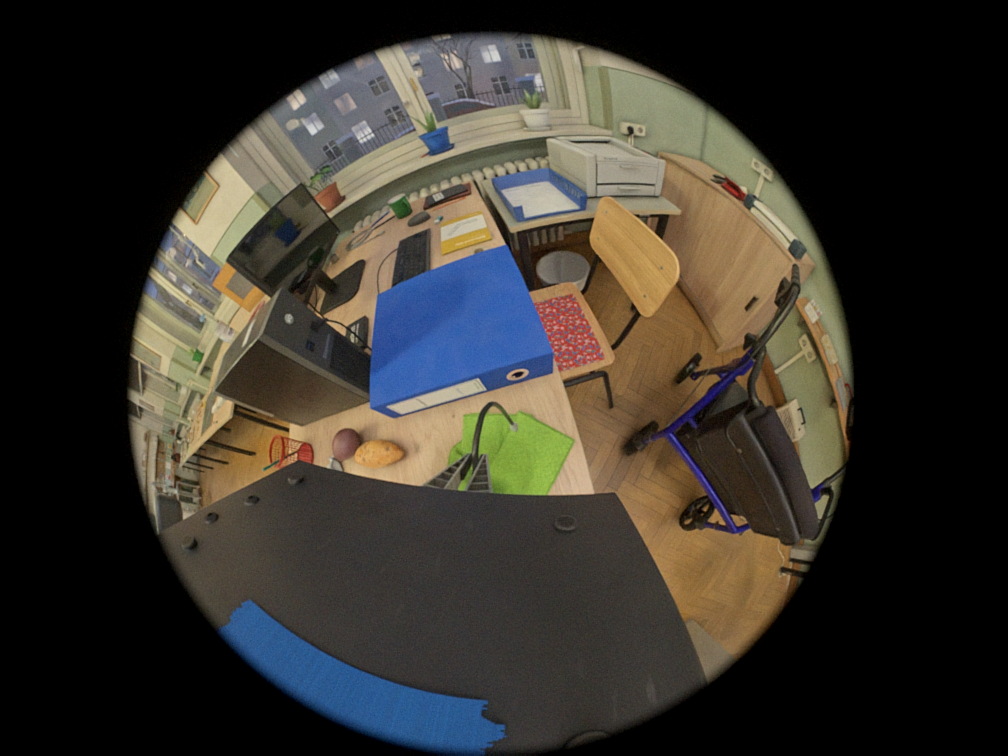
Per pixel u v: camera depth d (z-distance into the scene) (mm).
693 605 564
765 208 246
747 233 424
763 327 737
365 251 753
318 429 499
